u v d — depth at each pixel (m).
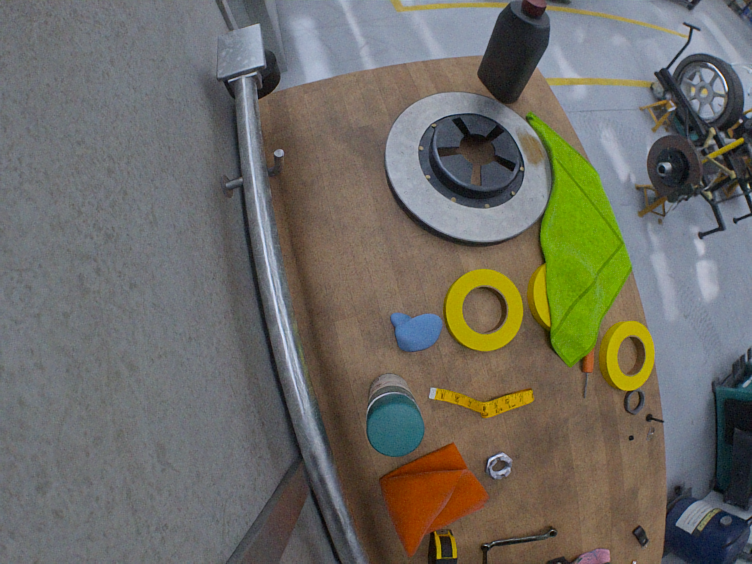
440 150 0.568
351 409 0.490
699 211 1.526
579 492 0.457
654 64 1.768
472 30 1.731
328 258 0.532
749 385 1.059
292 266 0.529
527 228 0.512
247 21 1.275
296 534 0.292
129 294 0.175
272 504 0.259
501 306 0.517
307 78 1.640
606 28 1.816
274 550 0.216
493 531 0.448
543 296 0.498
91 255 0.144
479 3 1.796
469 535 0.448
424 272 0.528
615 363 0.477
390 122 0.579
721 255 1.474
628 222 1.499
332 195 0.551
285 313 0.302
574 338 0.489
